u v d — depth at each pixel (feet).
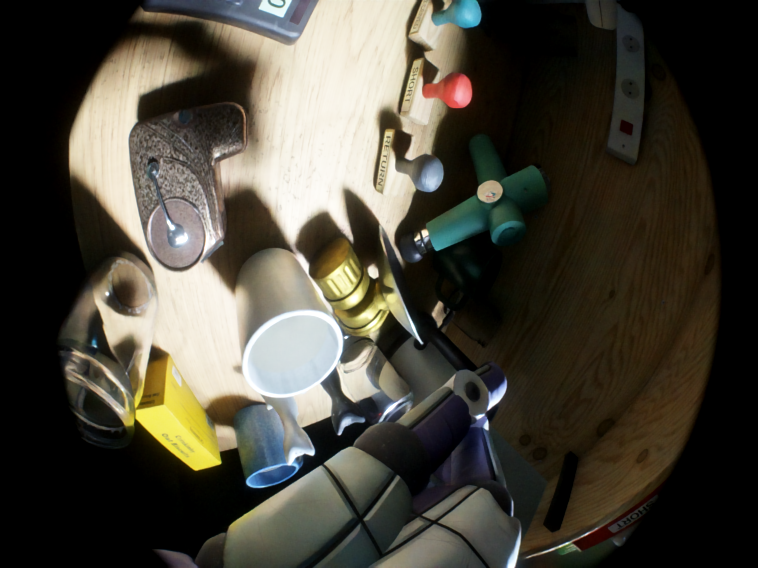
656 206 0.499
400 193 0.747
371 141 0.661
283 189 0.562
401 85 0.616
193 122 0.258
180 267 0.353
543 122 0.989
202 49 0.244
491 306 1.452
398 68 0.576
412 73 0.582
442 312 1.582
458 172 0.999
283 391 0.492
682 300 0.377
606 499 0.325
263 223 0.566
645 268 0.592
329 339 0.577
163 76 0.210
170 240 0.308
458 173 1.003
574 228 0.948
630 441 0.422
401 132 0.633
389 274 0.608
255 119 0.424
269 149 0.485
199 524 1.043
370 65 0.524
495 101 0.930
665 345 0.455
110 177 0.204
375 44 0.493
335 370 0.846
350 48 0.463
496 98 0.924
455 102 0.515
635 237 0.635
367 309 0.716
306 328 0.666
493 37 0.704
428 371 1.059
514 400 1.286
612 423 0.671
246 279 0.496
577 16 0.517
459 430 0.170
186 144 0.265
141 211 0.243
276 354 0.584
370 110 0.604
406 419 0.167
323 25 0.385
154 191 0.252
